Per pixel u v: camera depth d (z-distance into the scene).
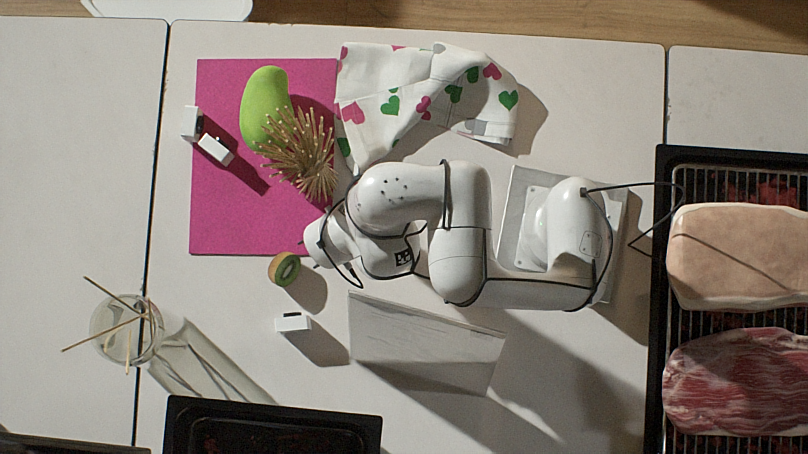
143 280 1.866
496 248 1.870
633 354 1.852
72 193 1.880
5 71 1.903
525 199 1.864
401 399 1.845
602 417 1.842
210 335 1.856
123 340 1.855
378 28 1.908
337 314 1.859
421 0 2.676
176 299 1.862
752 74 1.900
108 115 1.894
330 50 1.905
